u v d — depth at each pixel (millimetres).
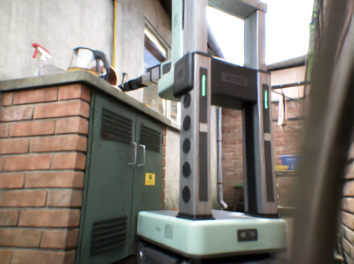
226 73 1227
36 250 1132
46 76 1255
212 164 4699
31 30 1535
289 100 4987
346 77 320
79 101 1185
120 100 1420
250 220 1122
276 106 5063
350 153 305
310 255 173
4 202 1231
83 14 1913
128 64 2381
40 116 1248
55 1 1704
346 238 1604
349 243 1502
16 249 1168
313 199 177
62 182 1142
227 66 1238
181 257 1107
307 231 176
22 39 1482
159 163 1826
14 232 1181
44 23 1615
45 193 1163
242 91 1262
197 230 993
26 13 1520
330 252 297
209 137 1118
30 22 1535
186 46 1238
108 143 1331
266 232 1139
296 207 180
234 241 1054
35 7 1574
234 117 5303
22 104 1303
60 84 1231
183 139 1156
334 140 312
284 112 2657
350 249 1456
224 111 5406
